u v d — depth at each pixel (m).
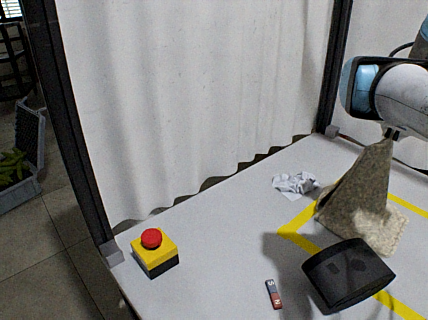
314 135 1.005
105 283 1.241
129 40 0.460
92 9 0.394
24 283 1.202
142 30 0.459
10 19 4.266
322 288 0.436
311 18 0.779
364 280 0.417
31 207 1.680
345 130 1.003
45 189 1.847
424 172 0.879
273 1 0.644
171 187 0.668
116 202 0.605
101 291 1.202
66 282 1.228
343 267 0.445
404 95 0.210
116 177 0.576
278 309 0.453
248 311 0.452
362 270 0.434
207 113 0.679
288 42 0.747
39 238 1.458
